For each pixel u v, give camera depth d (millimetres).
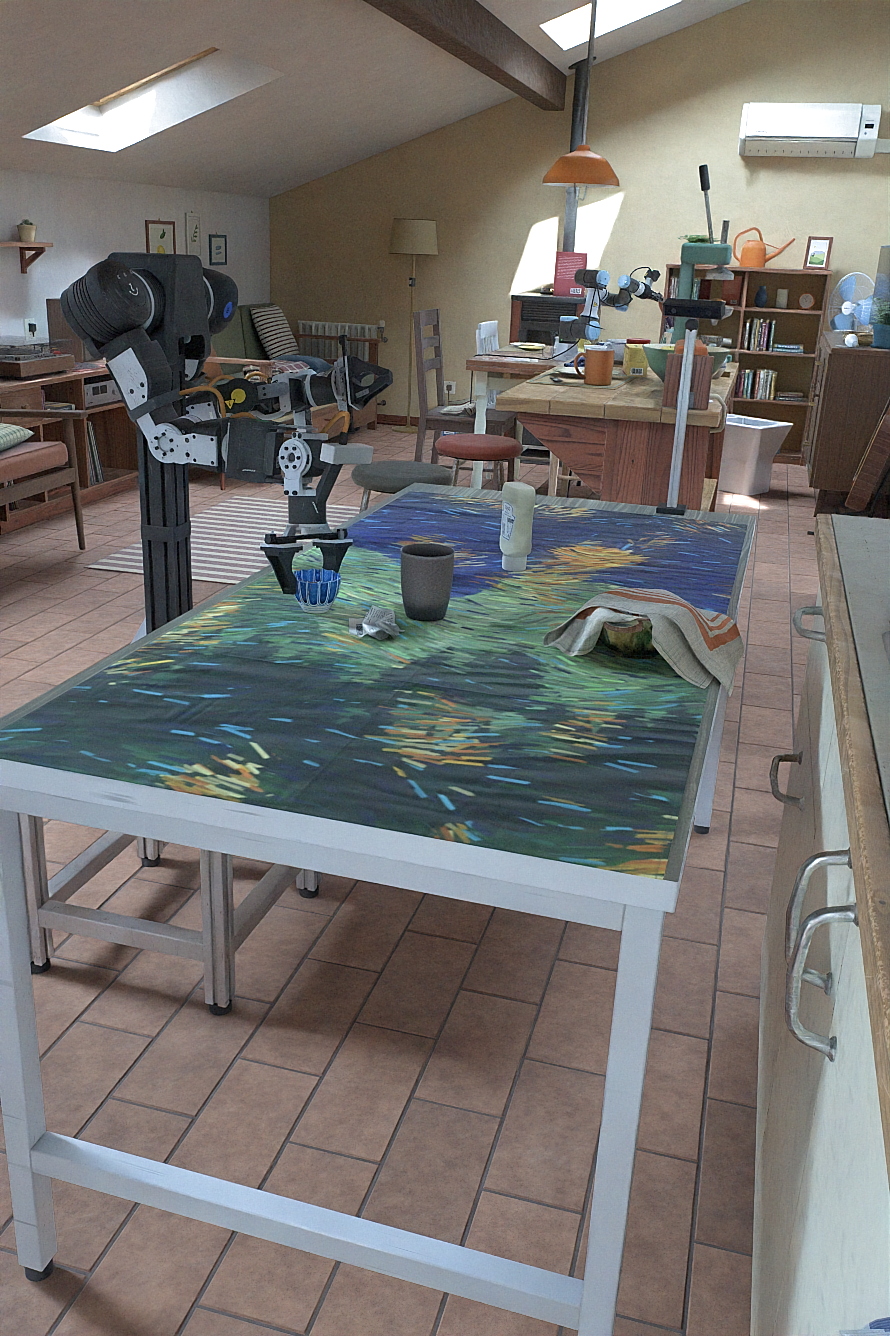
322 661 1532
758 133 7063
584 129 5605
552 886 1072
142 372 1709
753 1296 1362
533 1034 1999
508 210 7807
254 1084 1856
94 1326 1436
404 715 1369
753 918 2376
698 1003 2100
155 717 1335
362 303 8279
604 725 1364
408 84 6336
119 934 2021
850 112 6900
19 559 4710
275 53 5050
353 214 8097
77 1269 1516
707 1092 1882
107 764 1213
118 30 4199
